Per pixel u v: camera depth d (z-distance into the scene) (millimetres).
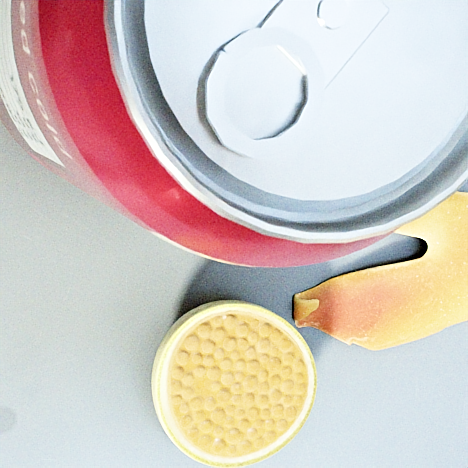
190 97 113
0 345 229
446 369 270
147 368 242
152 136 109
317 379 258
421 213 121
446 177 124
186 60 113
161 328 242
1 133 223
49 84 119
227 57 112
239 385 233
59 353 234
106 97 114
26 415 234
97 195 141
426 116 124
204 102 114
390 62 121
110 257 235
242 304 231
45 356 233
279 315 252
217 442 233
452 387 272
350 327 255
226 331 230
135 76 114
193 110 114
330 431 261
